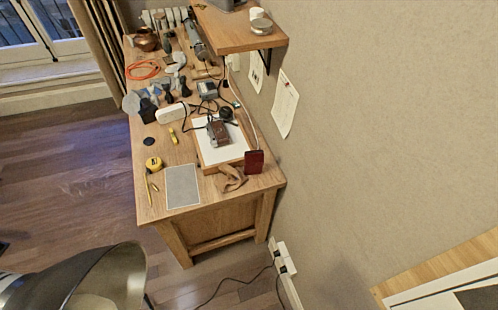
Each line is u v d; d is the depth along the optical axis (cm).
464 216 36.6
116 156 205.9
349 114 55.6
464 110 33.1
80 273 27.5
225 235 154.6
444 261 40.3
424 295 46.0
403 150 44.1
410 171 43.8
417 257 47.0
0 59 218.1
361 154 55.0
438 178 39.1
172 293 144.2
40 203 177.5
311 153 77.2
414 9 36.2
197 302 141.7
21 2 193.6
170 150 111.2
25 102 229.4
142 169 104.3
